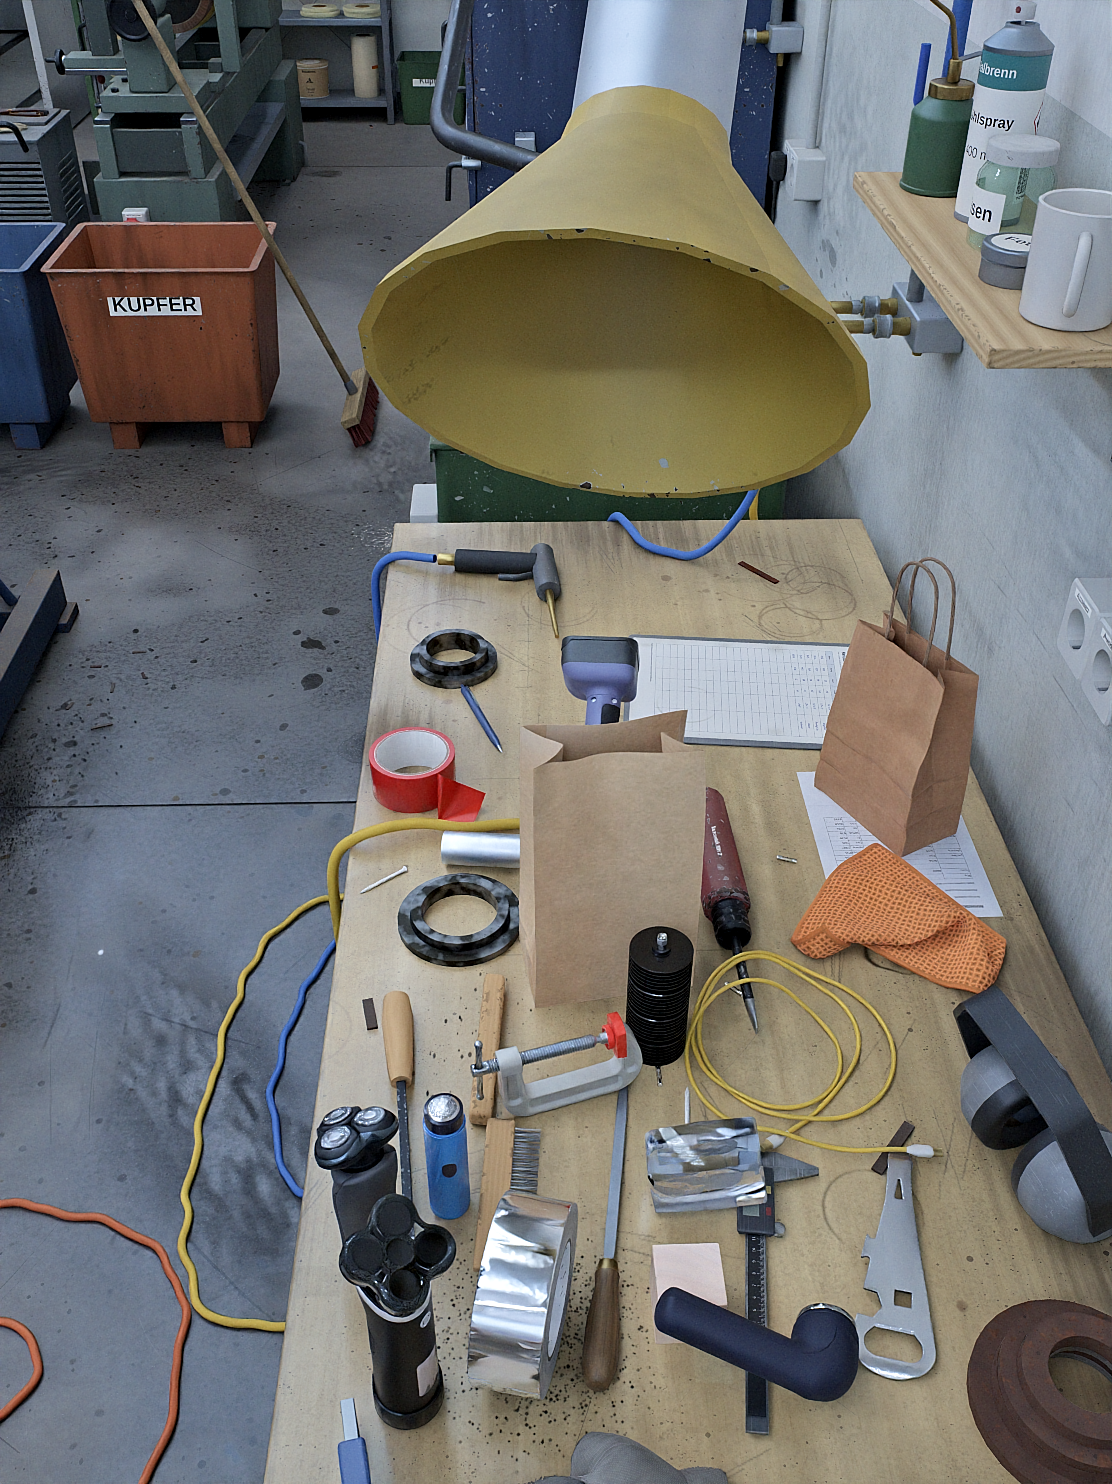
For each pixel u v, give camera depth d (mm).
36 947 2491
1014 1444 937
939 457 1793
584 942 1227
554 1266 910
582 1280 1044
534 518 2182
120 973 2441
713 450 814
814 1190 1110
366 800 1504
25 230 4150
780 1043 1233
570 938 1221
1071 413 1365
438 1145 1029
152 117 5146
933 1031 1245
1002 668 1571
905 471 1950
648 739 1199
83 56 5178
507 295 780
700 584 1884
